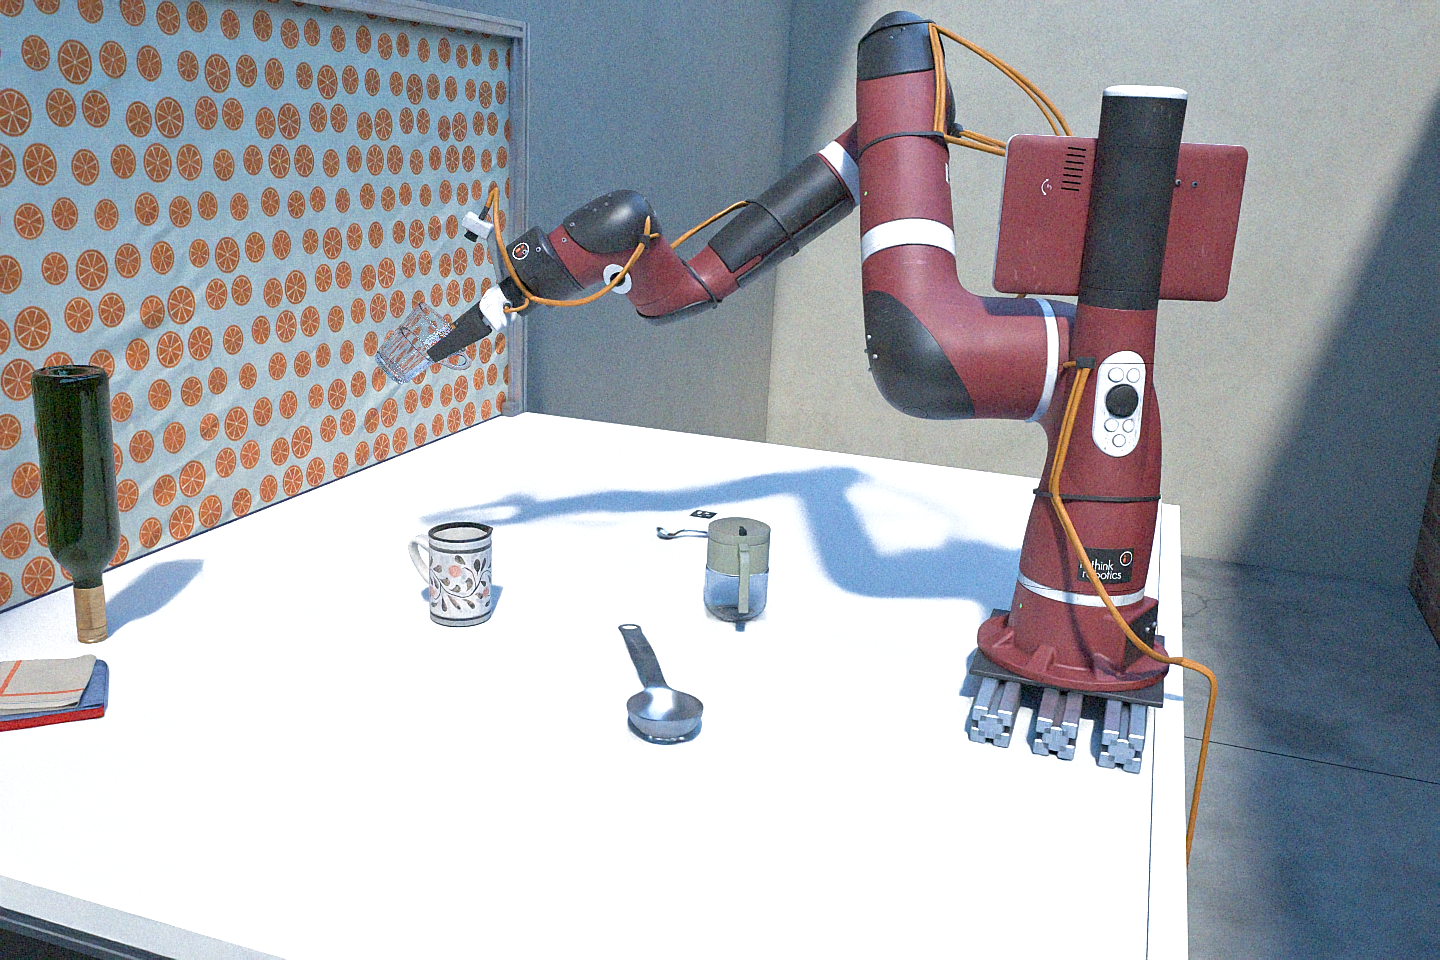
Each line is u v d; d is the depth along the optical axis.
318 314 1.998
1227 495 4.333
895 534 1.972
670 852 1.080
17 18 1.416
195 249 1.725
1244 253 4.137
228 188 1.769
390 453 2.245
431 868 1.039
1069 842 1.127
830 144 1.666
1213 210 1.323
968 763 1.260
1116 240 1.275
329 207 1.989
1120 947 0.983
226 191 1.767
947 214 1.421
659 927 0.978
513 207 2.529
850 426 4.719
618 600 1.641
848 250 4.566
